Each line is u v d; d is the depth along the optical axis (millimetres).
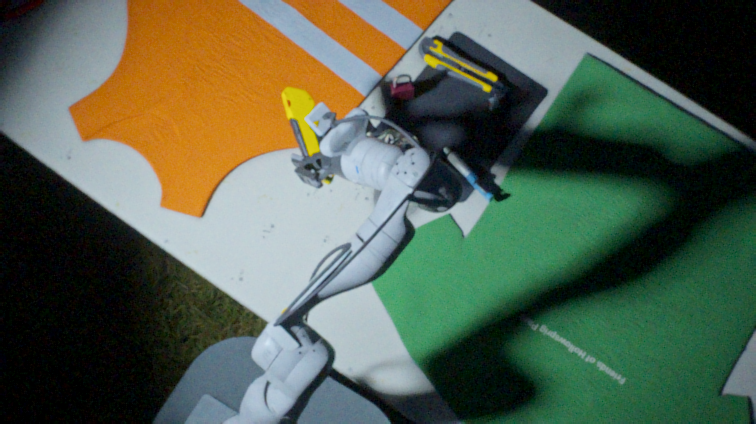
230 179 2288
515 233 2250
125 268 2986
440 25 2394
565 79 2357
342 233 2254
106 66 2365
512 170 2292
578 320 2196
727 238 2247
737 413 2139
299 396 1906
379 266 1879
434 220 2256
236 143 2303
